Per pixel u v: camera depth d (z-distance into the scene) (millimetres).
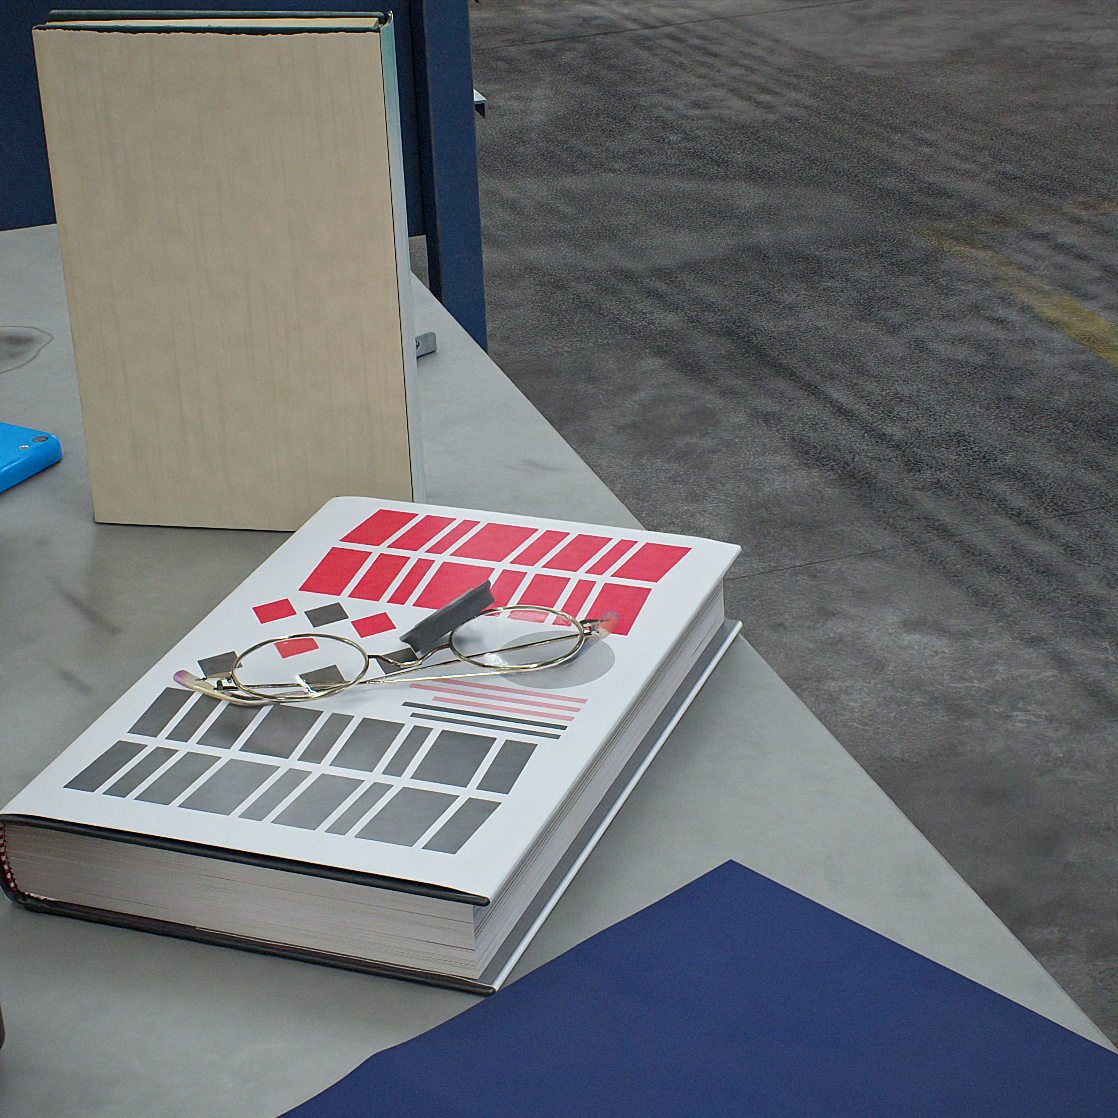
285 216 963
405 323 979
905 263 4048
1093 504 3246
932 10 5393
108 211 976
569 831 804
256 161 955
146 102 953
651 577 899
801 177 4448
